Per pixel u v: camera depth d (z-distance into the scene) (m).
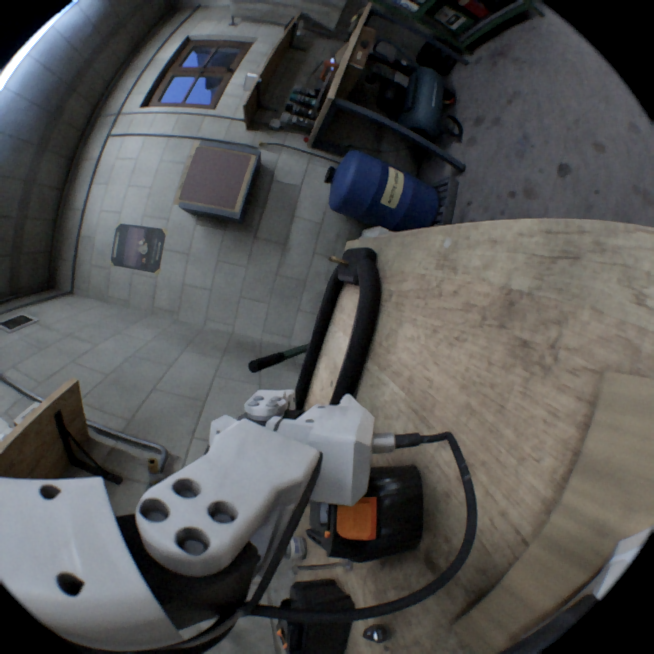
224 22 0.814
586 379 0.061
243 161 1.147
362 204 1.130
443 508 0.120
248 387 0.977
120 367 0.772
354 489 0.085
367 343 0.282
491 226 0.136
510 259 0.119
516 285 0.113
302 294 1.613
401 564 0.125
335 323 0.427
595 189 0.309
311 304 1.642
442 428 0.150
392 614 0.096
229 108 1.162
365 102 1.285
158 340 1.120
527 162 0.597
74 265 1.228
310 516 0.170
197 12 0.676
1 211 0.486
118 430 0.498
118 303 1.386
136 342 1.012
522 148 0.604
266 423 0.112
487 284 0.137
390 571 0.131
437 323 0.183
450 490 0.122
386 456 0.202
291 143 1.318
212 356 1.154
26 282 0.922
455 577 0.079
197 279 1.462
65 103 0.537
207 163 1.111
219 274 1.481
